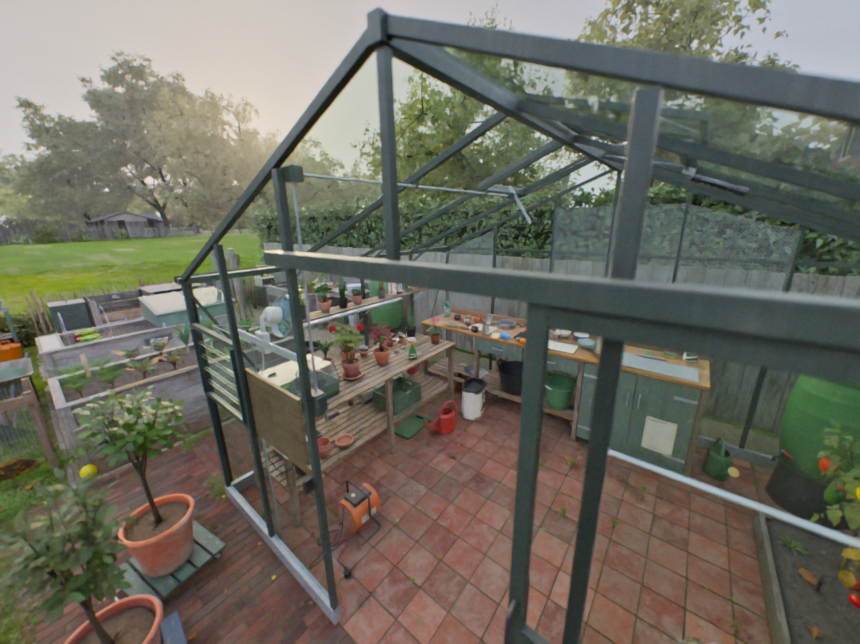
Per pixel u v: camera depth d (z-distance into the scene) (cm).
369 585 197.3
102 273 1316.3
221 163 2294.1
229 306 175.3
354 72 87.2
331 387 251.5
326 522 161.8
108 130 3395.2
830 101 39.4
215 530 234.4
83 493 128.6
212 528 235.9
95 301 614.0
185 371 324.1
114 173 3570.4
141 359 358.2
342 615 182.4
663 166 166.6
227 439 333.1
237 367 185.6
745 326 44.1
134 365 310.7
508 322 395.3
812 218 188.6
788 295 43.4
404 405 325.3
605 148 180.3
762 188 146.9
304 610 185.2
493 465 291.5
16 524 110.5
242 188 2672.4
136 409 184.7
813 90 40.0
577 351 311.8
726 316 45.1
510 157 968.6
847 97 38.6
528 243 610.0
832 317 39.1
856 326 38.1
